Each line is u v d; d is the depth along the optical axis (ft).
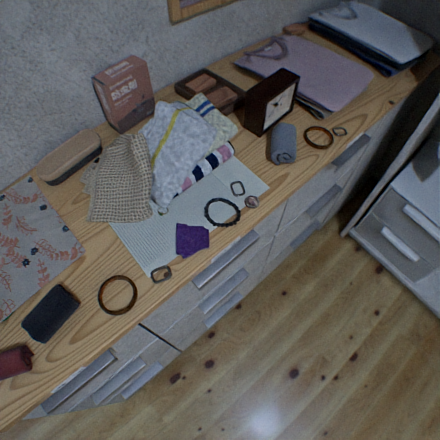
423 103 3.637
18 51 1.425
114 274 1.674
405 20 3.079
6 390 1.364
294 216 2.719
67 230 1.787
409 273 4.047
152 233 1.788
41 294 1.615
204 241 1.742
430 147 3.718
